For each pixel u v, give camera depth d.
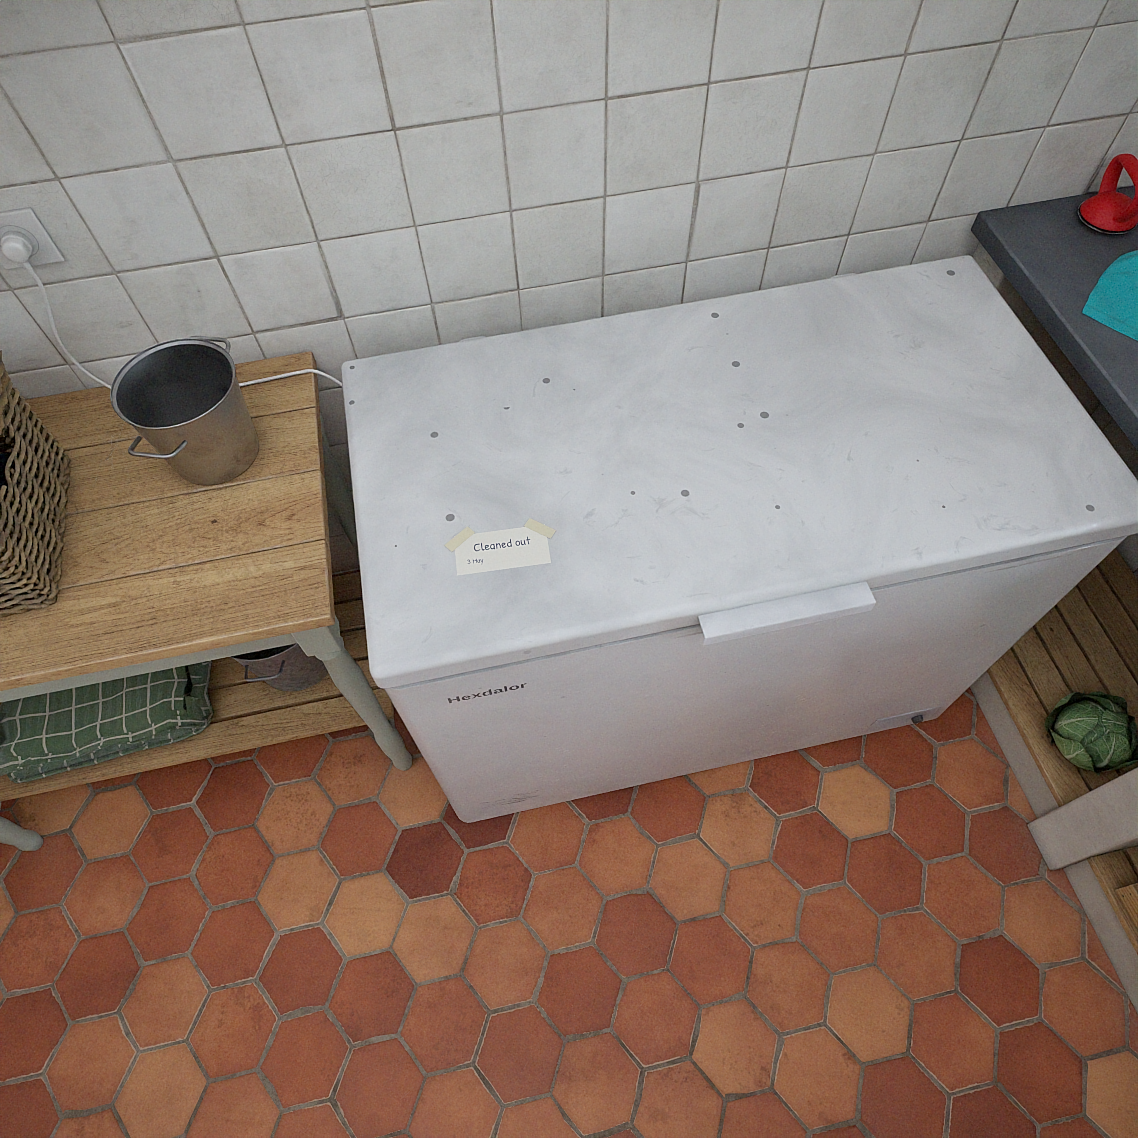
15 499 1.082
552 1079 1.509
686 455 1.188
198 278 1.243
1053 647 1.794
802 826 1.734
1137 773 1.373
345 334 1.391
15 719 1.592
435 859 1.720
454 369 1.292
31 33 0.934
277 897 1.688
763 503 1.140
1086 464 1.160
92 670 1.110
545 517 1.137
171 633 1.114
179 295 1.260
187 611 1.131
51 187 1.083
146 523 1.212
